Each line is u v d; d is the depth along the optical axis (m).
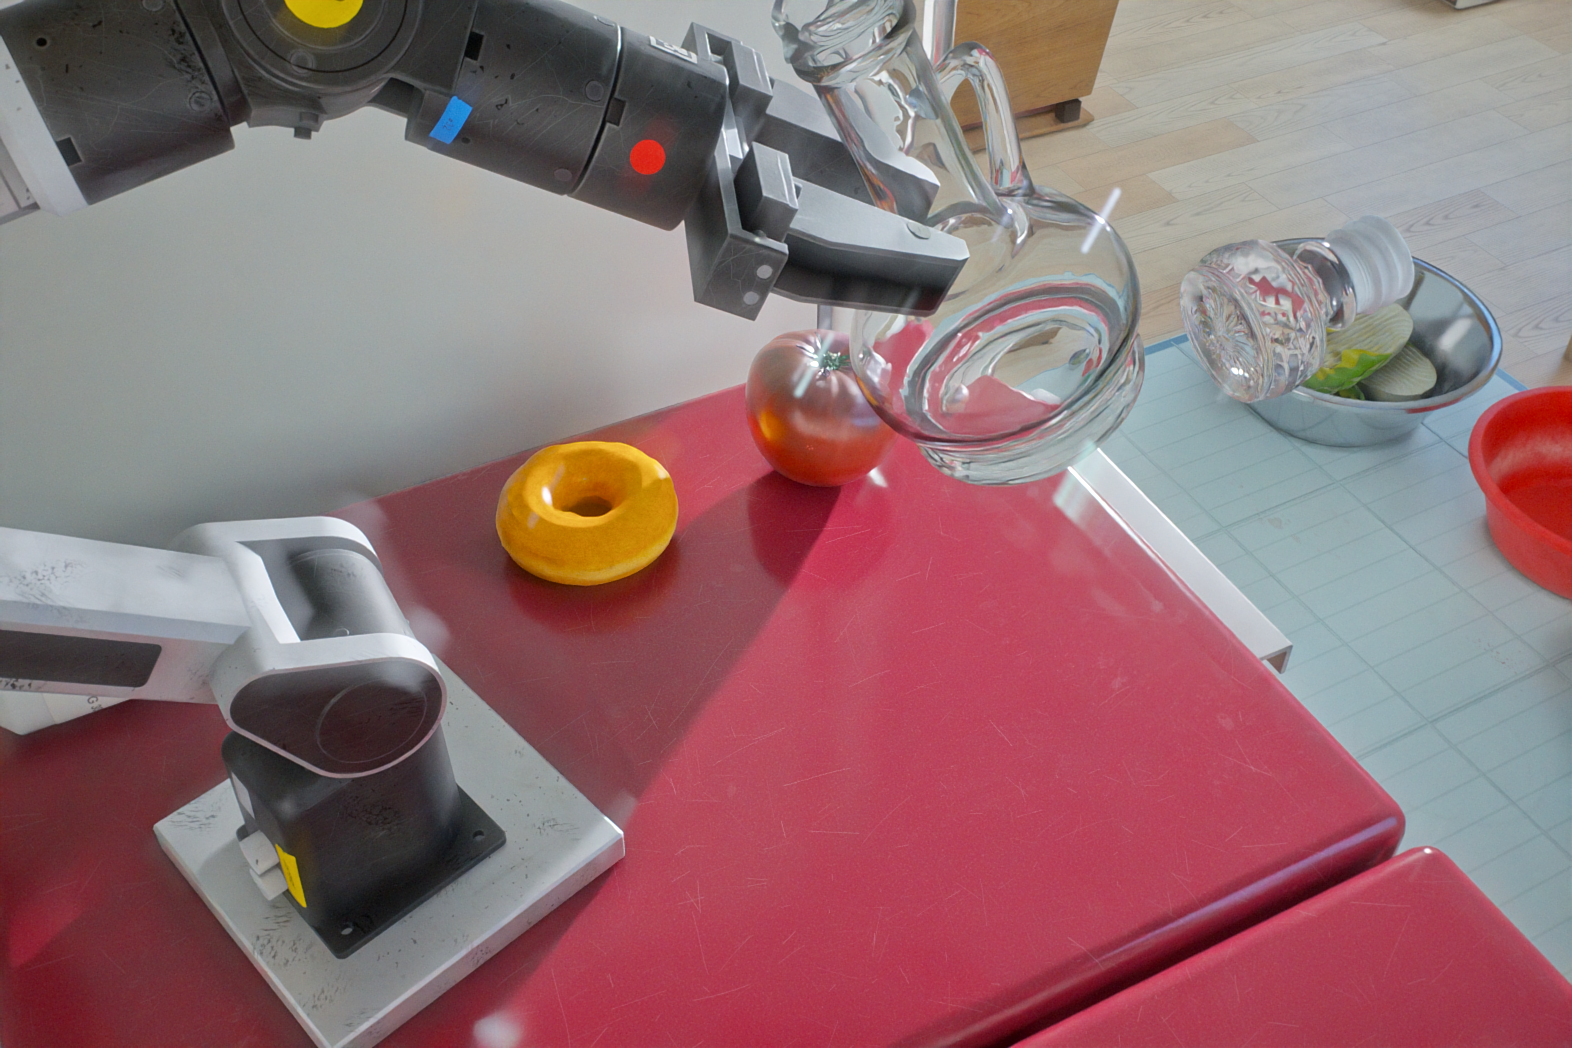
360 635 0.598
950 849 0.733
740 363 1.118
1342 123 3.234
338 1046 0.641
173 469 0.958
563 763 0.771
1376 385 2.492
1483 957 0.690
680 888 0.717
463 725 0.764
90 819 0.746
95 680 0.554
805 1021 0.668
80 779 0.764
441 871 0.697
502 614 0.845
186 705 0.799
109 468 0.938
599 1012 0.671
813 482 0.893
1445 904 0.710
